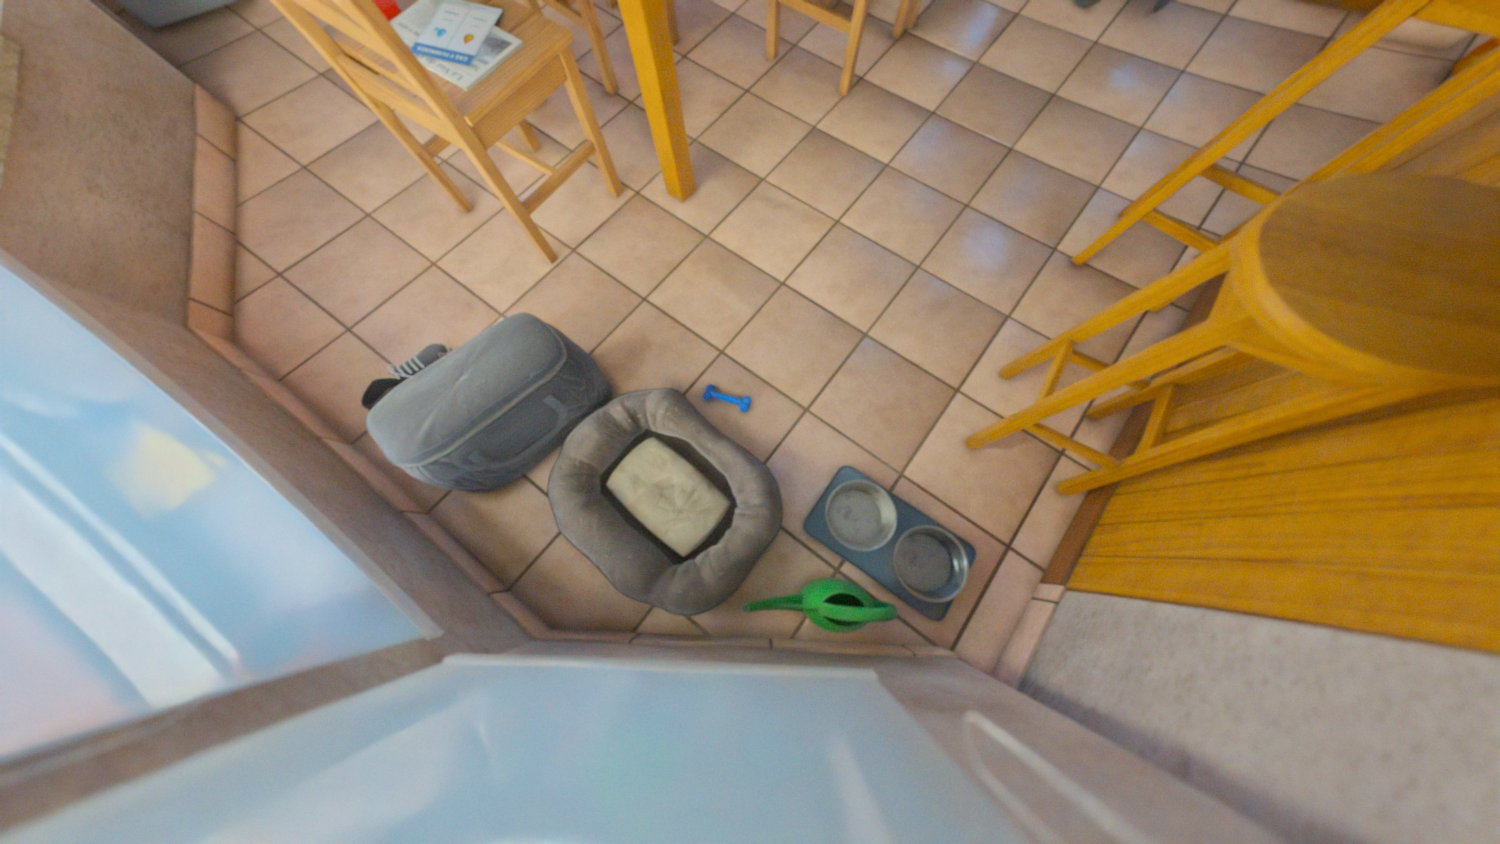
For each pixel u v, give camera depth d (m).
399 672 0.626
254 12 1.726
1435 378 0.498
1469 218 0.556
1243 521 0.721
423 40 1.002
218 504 0.635
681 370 1.237
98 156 1.181
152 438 0.678
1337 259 0.544
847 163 1.493
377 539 0.874
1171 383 0.924
